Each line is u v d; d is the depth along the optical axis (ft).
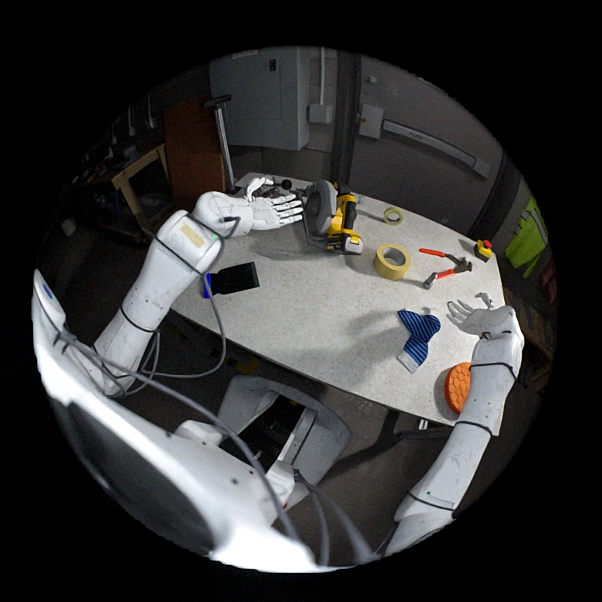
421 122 2.501
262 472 0.549
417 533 0.342
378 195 4.289
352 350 1.825
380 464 3.225
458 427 0.871
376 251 2.391
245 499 0.381
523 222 2.063
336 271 2.242
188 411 3.739
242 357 4.312
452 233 2.636
